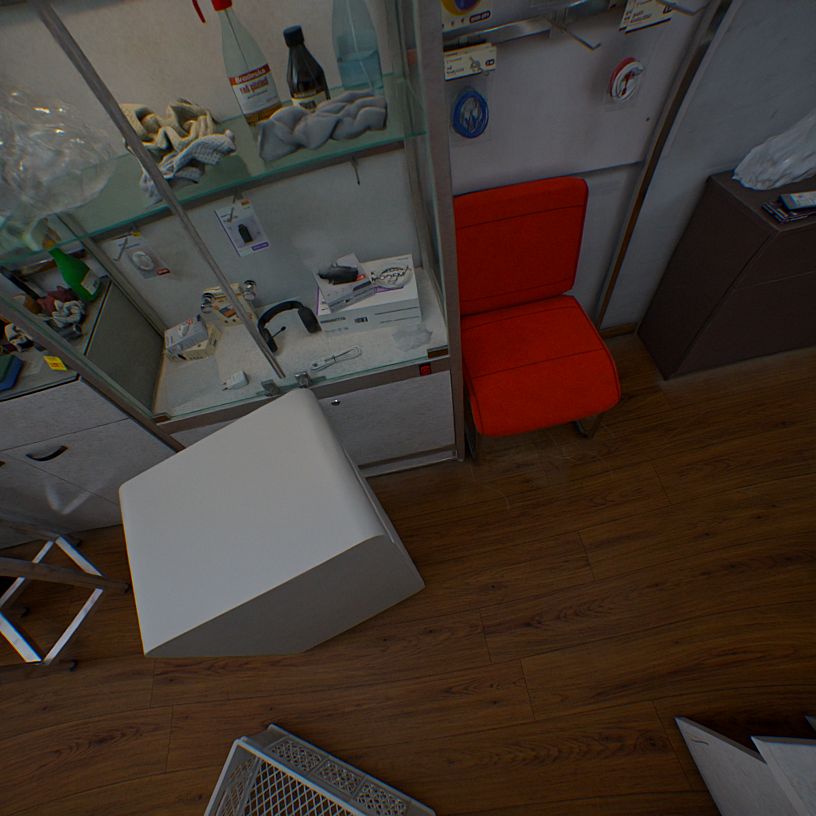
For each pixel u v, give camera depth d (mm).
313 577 752
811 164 1040
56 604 1655
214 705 1355
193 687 1397
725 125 1069
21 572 1206
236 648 933
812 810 736
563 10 779
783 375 1603
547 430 1686
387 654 1362
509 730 1179
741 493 1402
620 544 1403
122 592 1603
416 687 1291
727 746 919
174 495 829
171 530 788
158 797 1245
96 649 1525
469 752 1168
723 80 975
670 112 970
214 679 1402
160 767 1284
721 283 1244
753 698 1119
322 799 1168
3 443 1097
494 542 1499
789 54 963
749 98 1023
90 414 1047
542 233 1194
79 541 1776
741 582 1262
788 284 1218
